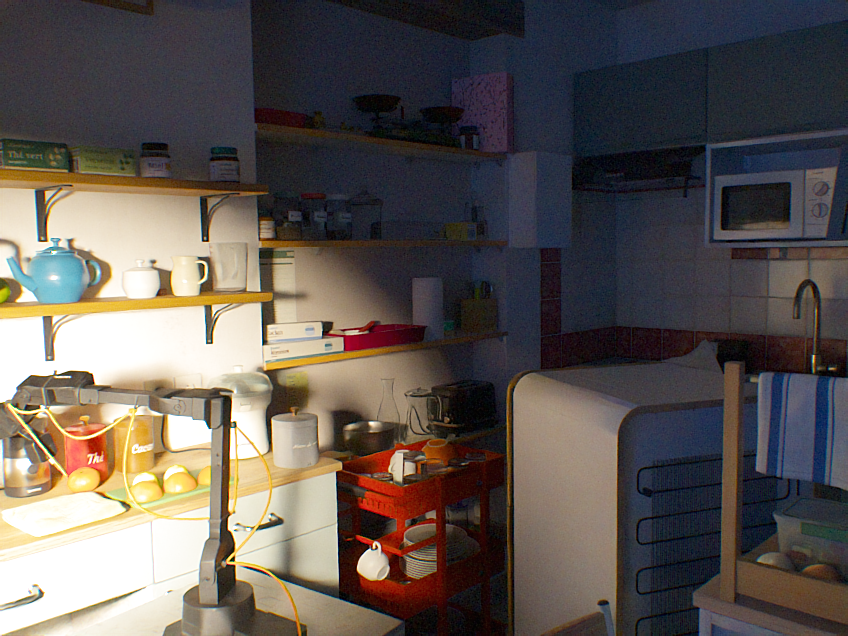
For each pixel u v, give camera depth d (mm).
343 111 2790
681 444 1741
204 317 2232
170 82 2121
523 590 2100
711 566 1771
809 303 3228
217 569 1377
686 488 1732
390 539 2636
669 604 1766
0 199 1831
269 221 2389
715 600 1155
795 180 2879
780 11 3227
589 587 1771
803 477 1106
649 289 3717
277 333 2491
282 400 2664
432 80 3108
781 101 2865
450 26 3034
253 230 2335
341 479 2389
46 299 1786
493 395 3202
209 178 2220
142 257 2089
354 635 1422
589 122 3419
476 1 2982
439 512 2275
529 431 2024
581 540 1796
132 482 1864
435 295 2959
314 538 1983
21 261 1872
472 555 2438
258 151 2544
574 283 3575
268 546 1885
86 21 1952
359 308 2893
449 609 2713
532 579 2046
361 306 2900
